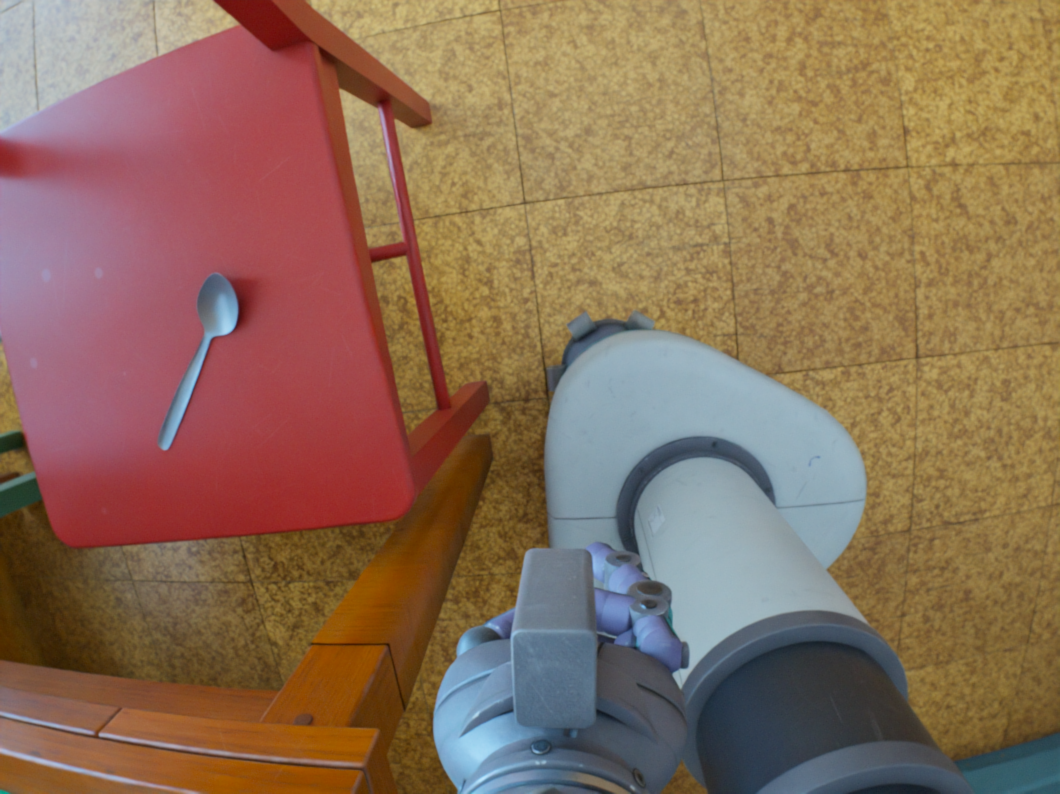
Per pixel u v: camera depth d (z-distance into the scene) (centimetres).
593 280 88.2
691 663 35.4
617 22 80.2
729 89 80.6
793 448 64.0
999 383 84.2
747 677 31.3
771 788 23.7
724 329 87.6
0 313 49.9
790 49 78.3
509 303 90.2
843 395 87.6
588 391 65.3
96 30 87.5
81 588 111.2
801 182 82.1
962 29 74.1
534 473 95.1
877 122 78.9
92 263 47.7
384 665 37.2
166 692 36.9
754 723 28.1
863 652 31.3
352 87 57.9
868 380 86.7
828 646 31.1
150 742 23.6
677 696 12.0
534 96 83.7
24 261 48.5
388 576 48.7
